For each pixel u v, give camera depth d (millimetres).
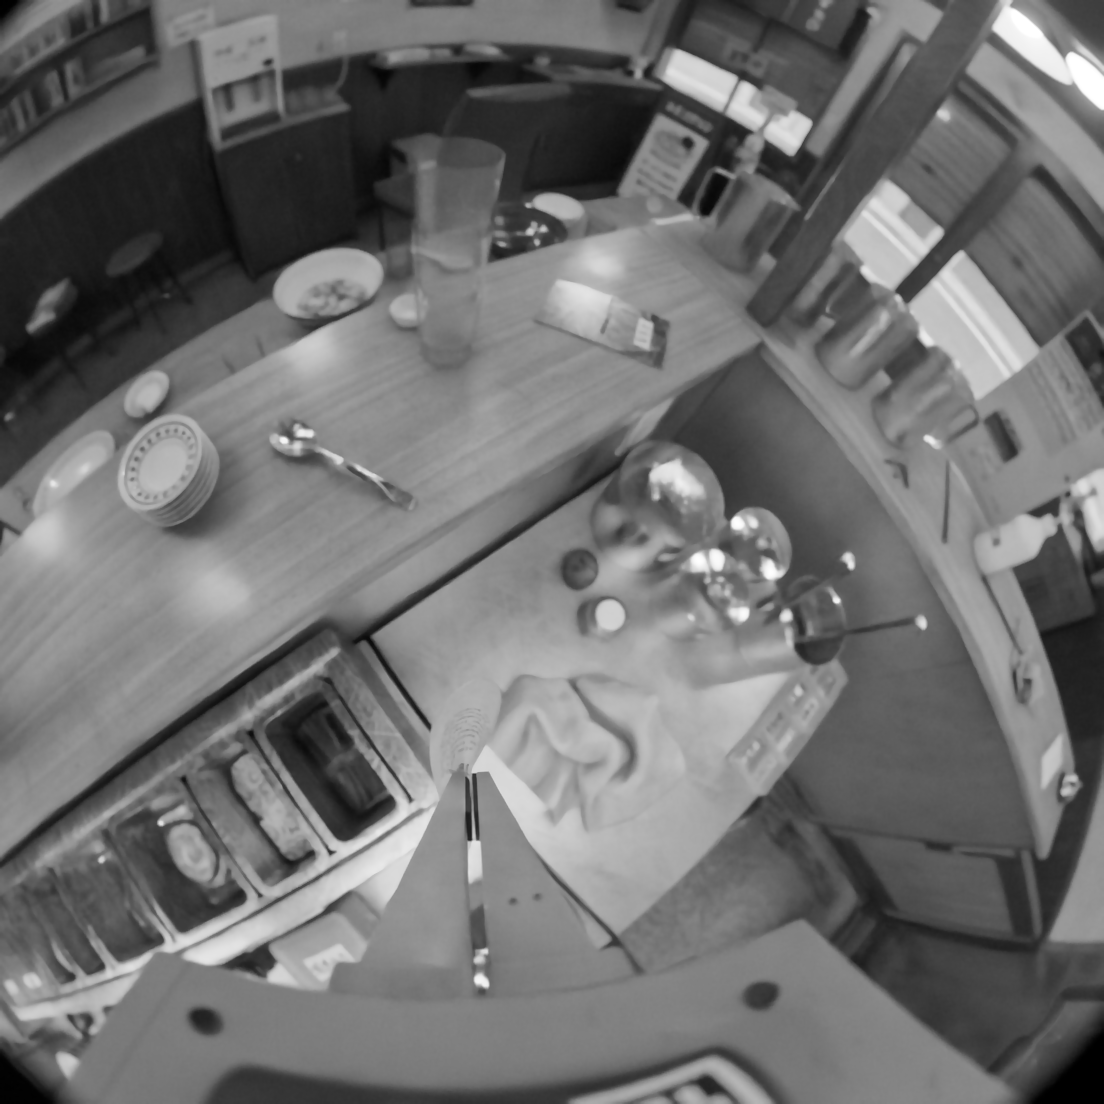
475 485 422
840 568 741
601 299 552
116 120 685
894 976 784
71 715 253
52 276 981
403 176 1501
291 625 344
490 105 956
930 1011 508
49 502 489
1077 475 1009
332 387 430
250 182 1279
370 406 430
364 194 1988
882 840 961
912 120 245
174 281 1464
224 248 1676
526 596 651
